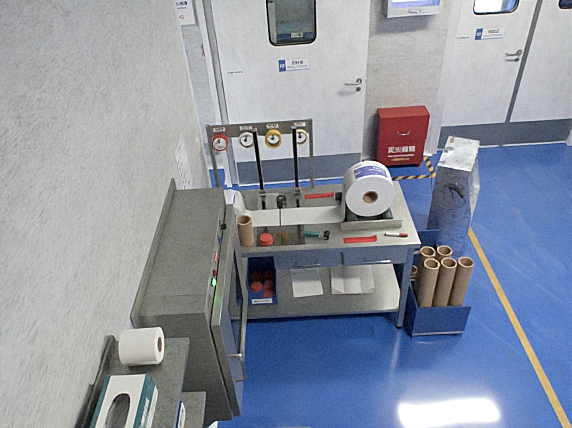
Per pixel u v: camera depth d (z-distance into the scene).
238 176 4.728
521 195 4.399
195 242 1.942
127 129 1.689
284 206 3.110
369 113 4.742
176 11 2.547
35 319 1.037
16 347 0.963
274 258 2.865
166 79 2.269
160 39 2.201
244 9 3.720
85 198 1.319
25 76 1.052
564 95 4.694
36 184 1.072
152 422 1.234
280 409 2.911
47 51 1.155
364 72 4.095
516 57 4.443
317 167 4.701
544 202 4.298
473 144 3.590
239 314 2.399
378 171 2.780
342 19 3.803
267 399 2.969
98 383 1.305
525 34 4.307
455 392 2.922
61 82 1.218
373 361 3.131
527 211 4.215
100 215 1.413
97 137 1.424
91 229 1.346
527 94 4.683
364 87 4.183
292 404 2.932
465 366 3.057
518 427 2.729
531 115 4.831
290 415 2.877
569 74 4.555
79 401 1.217
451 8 4.104
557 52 4.416
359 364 3.120
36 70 1.100
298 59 3.993
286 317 3.466
